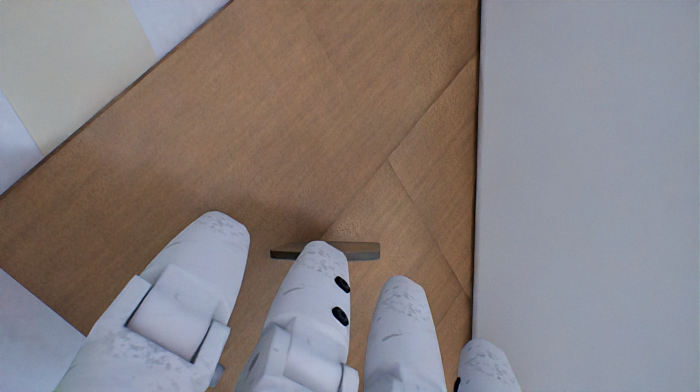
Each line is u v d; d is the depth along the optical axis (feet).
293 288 0.321
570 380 0.704
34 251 0.448
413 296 0.393
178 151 0.513
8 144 0.440
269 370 0.244
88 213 0.470
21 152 0.446
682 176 0.574
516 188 0.728
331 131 0.621
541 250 0.712
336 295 0.330
